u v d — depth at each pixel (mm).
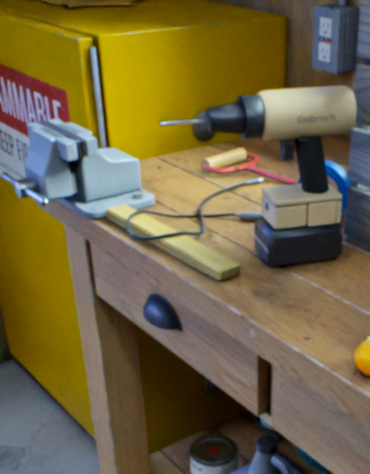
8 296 2259
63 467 2065
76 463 2080
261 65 1638
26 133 1713
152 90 1499
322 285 1021
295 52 1648
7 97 1729
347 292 1004
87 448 2136
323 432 966
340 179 1164
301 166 1020
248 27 1576
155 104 1517
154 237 1097
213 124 942
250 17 1596
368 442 898
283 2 1624
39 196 1147
